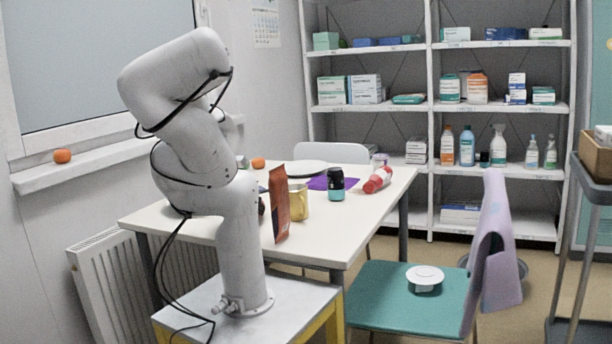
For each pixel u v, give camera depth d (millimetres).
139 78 556
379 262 1446
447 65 2549
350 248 958
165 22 1742
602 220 1914
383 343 1644
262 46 2223
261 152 2282
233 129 932
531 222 2362
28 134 1200
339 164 1718
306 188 1145
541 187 2474
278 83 2408
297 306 860
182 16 1834
